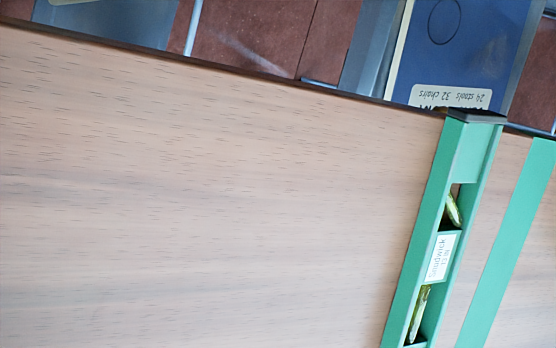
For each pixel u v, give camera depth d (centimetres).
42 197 35.4
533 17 104.7
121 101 36.1
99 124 35.8
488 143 53.5
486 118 51.4
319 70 183.9
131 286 40.5
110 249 38.8
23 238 35.5
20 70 32.5
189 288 43.1
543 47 238.4
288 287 48.3
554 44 241.5
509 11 98.3
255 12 166.1
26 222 35.3
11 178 34.1
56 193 35.7
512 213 61.7
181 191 40.2
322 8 177.4
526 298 68.7
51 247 36.6
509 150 58.1
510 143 57.8
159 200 39.6
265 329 48.4
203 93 38.8
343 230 49.5
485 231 60.3
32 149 34.2
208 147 40.3
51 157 34.9
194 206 41.1
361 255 51.6
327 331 52.4
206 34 160.4
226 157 41.3
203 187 41.0
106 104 35.6
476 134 52.2
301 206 46.3
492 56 99.6
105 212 37.8
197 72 38.1
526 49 106.4
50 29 33.9
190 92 38.3
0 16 33.1
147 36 69.4
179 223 40.9
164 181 39.3
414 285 54.0
